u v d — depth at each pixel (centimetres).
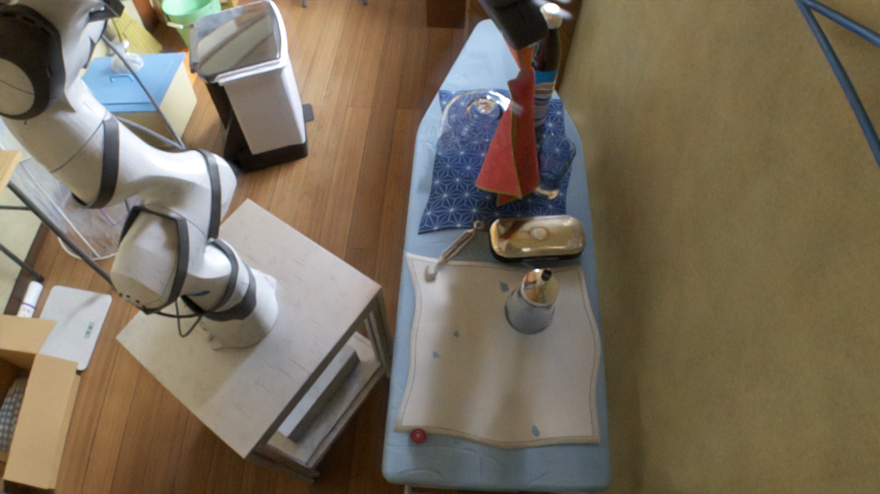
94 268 155.6
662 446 68.2
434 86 220.0
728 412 52.1
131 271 64.0
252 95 165.1
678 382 65.7
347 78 223.0
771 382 44.8
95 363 157.2
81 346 157.6
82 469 139.2
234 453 144.2
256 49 158.1
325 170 197.0
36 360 132.3
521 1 53.1
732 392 51.8
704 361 59.1
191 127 209.7
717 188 58.8
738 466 48.3
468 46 117.6
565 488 70.4
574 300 85.0
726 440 51.6
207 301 82.7
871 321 32.2
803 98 41.7
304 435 133.3
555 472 71.4
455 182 97.5
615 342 93.5
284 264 107.4
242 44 159.3
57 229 135.8
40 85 42.8
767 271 47.3
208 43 160.0
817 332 38.7
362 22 243.5
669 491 63.8
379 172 196.3
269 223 112.6
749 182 51.5
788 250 44.0
